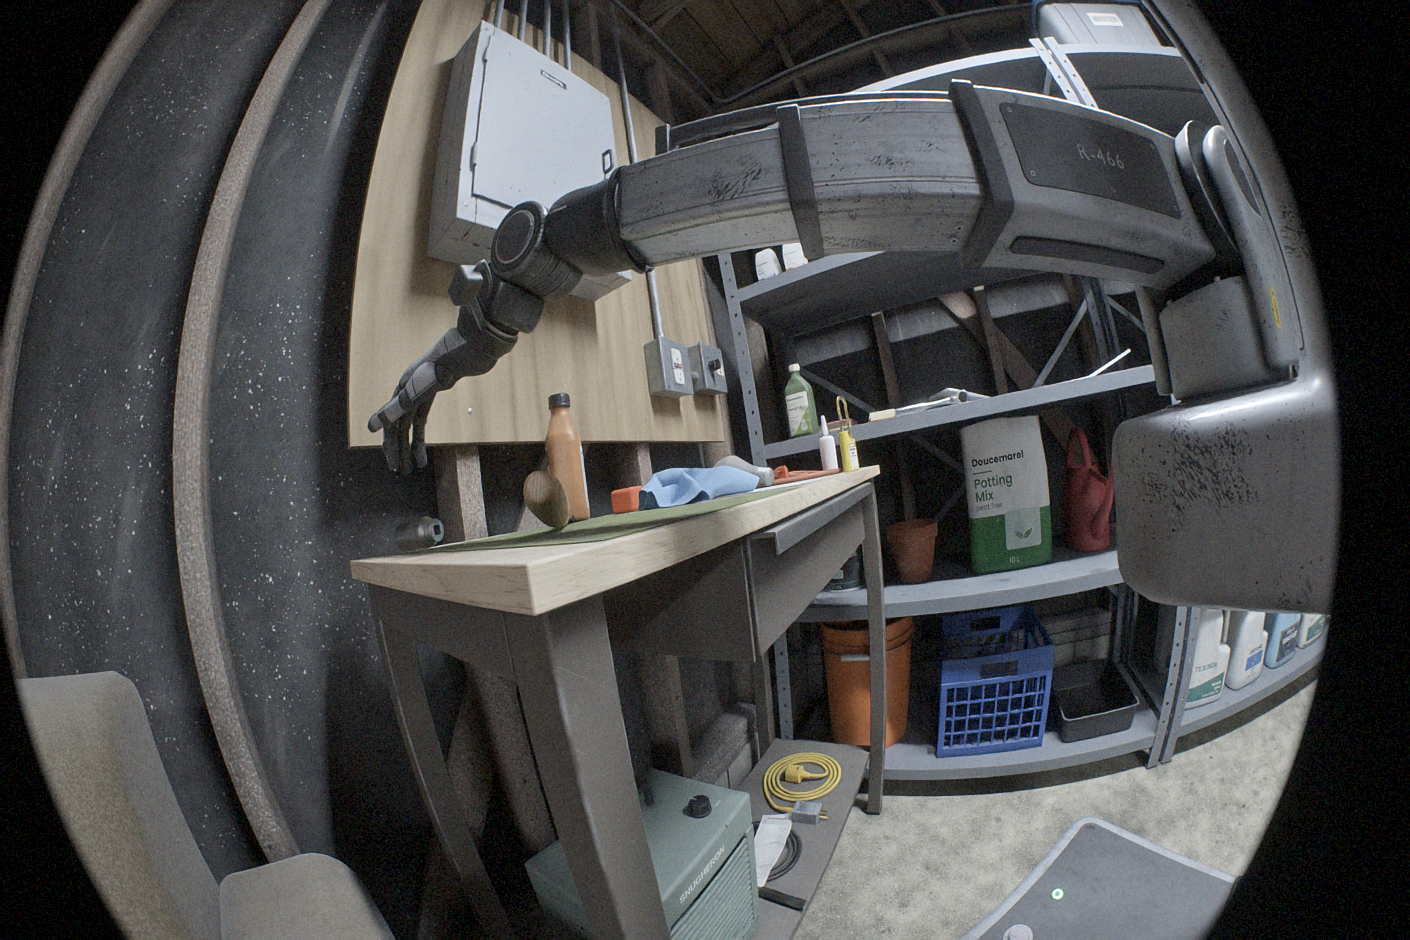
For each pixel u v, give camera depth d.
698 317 1.126
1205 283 0.096
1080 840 0.282
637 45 1.167
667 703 0.867
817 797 0.778
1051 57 0.442
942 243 0.231
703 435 1.060
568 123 0.628
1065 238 0.161
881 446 1.433
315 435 0.443
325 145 0.422
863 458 1.478
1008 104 0.143
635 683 0.901
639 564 0.205
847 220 0.229
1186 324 0.116
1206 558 0.069
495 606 0.171
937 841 0.674
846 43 1.263
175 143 0.175
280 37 0.275
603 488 0.905
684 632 0.371
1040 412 1.037
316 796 0.341
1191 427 0.079
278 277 0.388
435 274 0.518
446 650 0.249
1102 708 0.637
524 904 0.503
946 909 0.474
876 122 0.192
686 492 0.587
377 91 0.487
